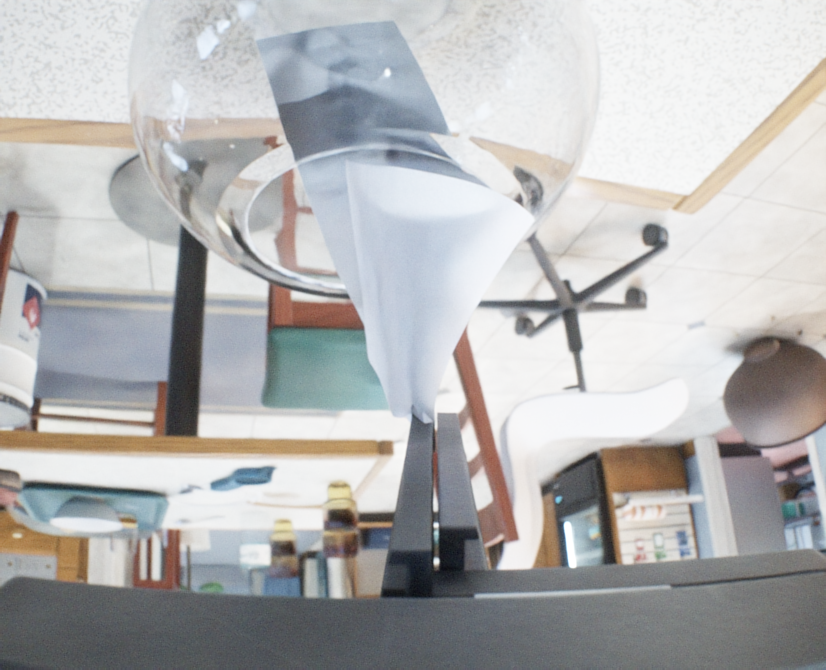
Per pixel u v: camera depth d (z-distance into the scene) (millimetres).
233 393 2993
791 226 1989
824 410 2593
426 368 145
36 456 1057
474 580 80
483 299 2328
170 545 3818
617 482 4234
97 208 1698
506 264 2121
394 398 160
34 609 62
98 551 3235
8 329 1852
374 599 68
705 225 1969
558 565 4815
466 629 61
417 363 144
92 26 326
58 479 1204
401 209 145
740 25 350
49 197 1632
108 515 1299
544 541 5039
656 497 4265
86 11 316
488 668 54
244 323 2374
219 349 2558
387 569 95
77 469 1139
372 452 1147
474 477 1539
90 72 355
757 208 1891
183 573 8951
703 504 4219
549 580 79
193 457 1090
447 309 145
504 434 1819
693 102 412
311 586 7786
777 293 2424
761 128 435
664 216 1916
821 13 337
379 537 5750
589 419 1986
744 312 2563
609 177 484
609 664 53
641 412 1873
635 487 4252
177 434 1423
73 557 4816
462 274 146
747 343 2866
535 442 2150
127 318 2275
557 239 2004
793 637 54
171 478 1218
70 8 312
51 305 2147
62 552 4807
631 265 1955
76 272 1975
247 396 3038
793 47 364
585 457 4537
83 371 2668
